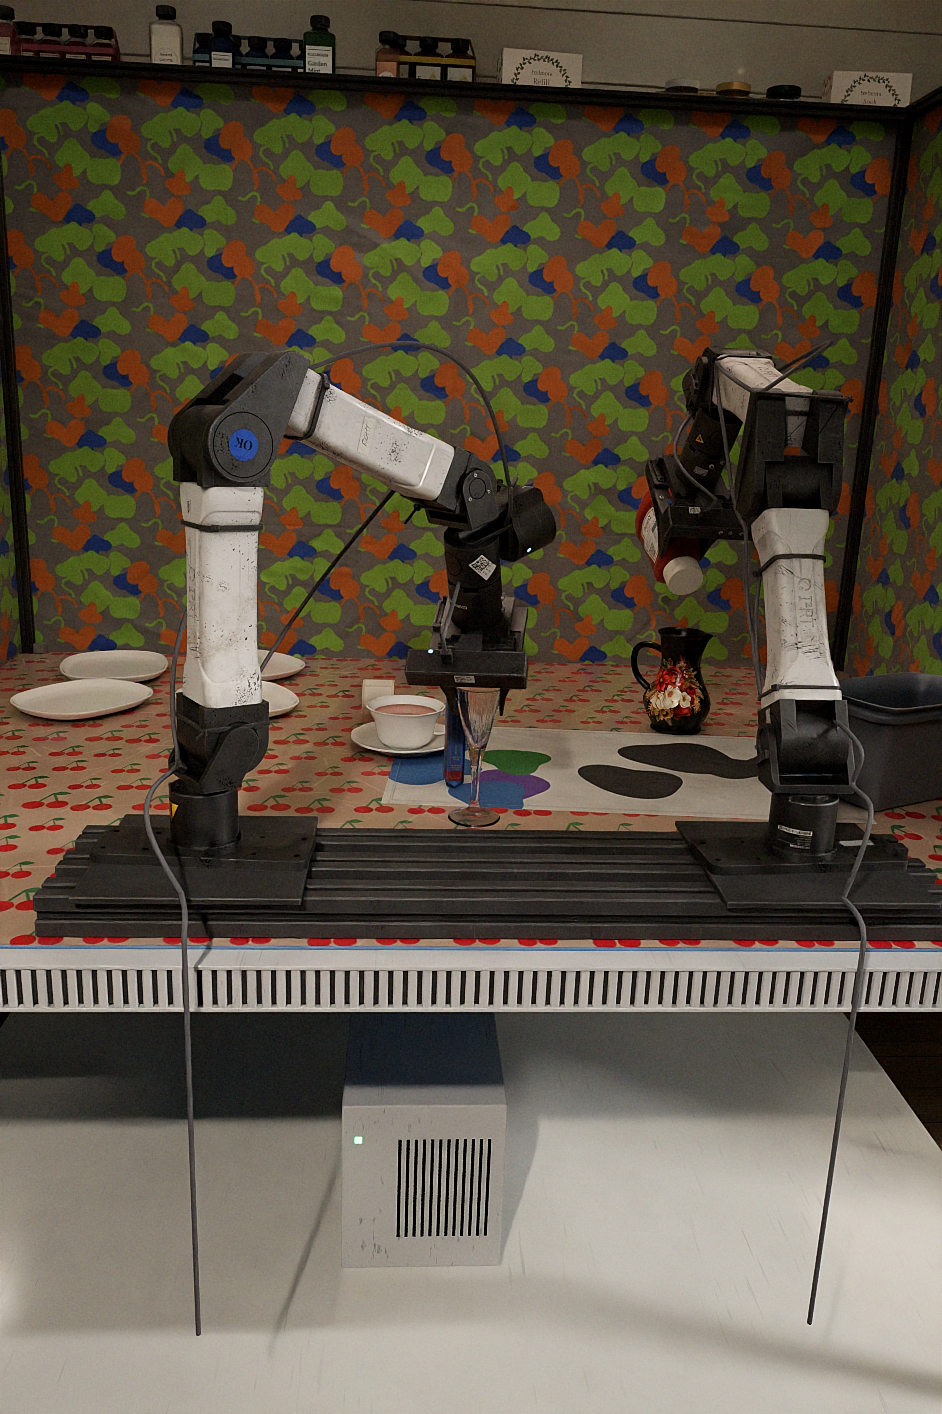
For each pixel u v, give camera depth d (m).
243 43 2.379
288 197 1.818
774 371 1.195
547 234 1.858
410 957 0.954
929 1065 2.266
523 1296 1.350
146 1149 1.586
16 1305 1.308
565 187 1.840
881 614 1.917
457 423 1.931
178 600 1.983
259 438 0.921
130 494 1.929
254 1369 1.235
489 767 1.449
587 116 1.814
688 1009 0.966
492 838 1.119
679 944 0.989
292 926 0.968
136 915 0.964
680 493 1.390
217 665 0.967
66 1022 1.895
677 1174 1.576
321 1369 1.238
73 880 0.978
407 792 1.345
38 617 1.976
